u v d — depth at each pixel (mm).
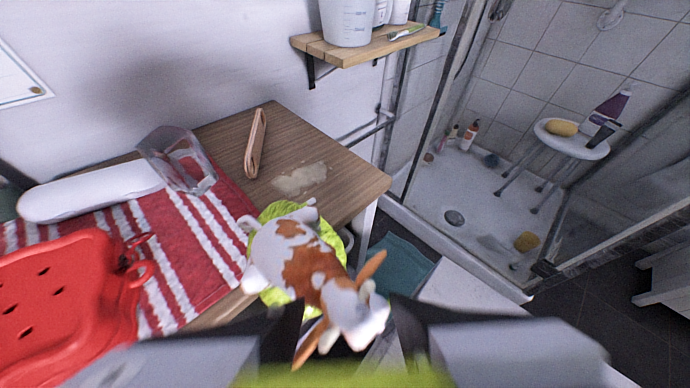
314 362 867
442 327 65
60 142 332
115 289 212
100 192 293
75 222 297
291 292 128
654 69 933
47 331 175
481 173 1494
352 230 521
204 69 412
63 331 176
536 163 1436
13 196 288
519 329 58
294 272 124
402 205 1237
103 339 186
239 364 50
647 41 909
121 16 307
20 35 260
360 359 882
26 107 292
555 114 1241
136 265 244
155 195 333
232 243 289
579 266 730
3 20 247
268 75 505
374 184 376
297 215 163
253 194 349
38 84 287
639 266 1190
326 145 437
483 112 1497
